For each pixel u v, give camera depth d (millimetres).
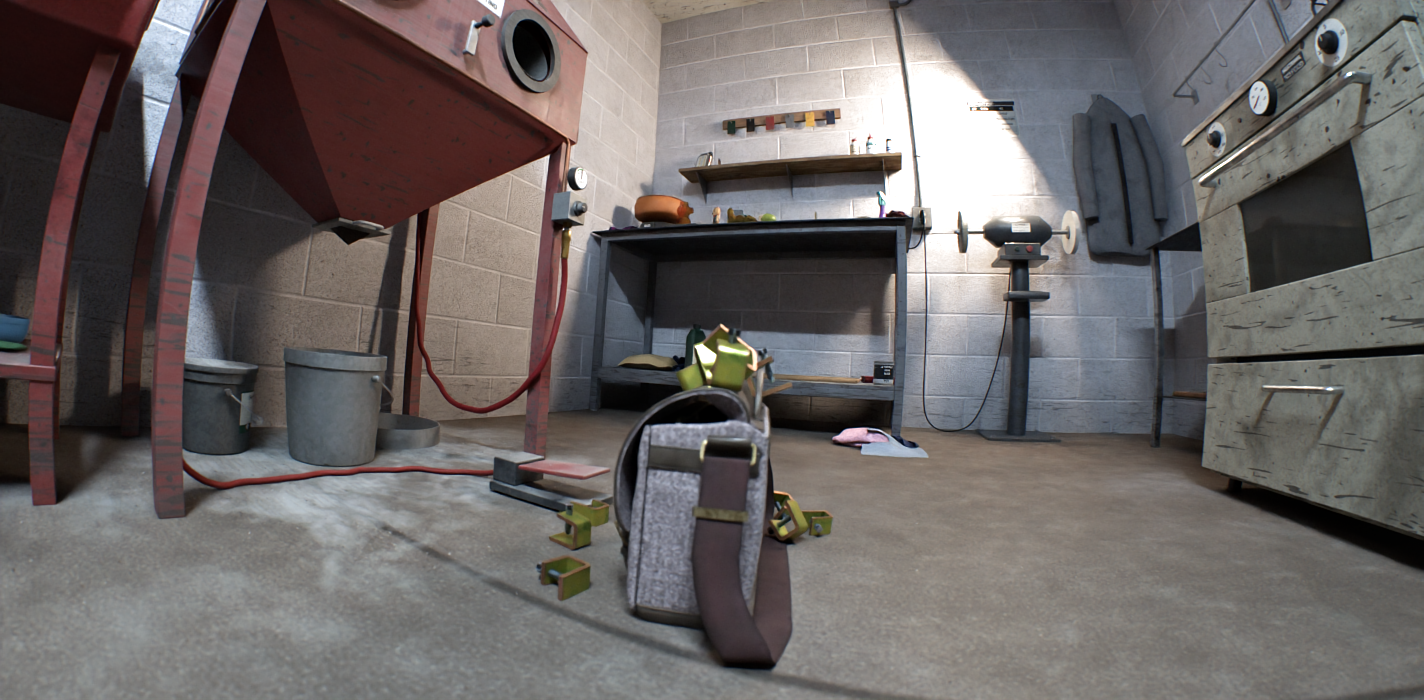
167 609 297
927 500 919
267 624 336
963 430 2023
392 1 763
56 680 159
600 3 2524
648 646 419
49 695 145
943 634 396
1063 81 1883
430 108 939
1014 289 1809
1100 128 1698
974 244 2119
